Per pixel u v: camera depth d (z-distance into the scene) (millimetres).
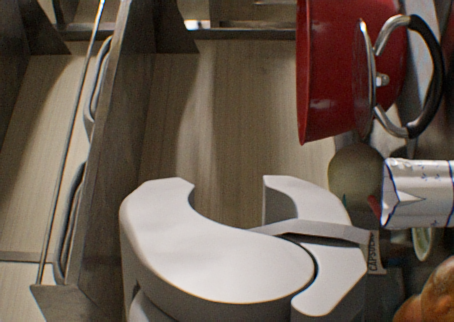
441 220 589
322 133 963
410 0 914
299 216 220
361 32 743
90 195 890
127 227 213
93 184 902
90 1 1660
